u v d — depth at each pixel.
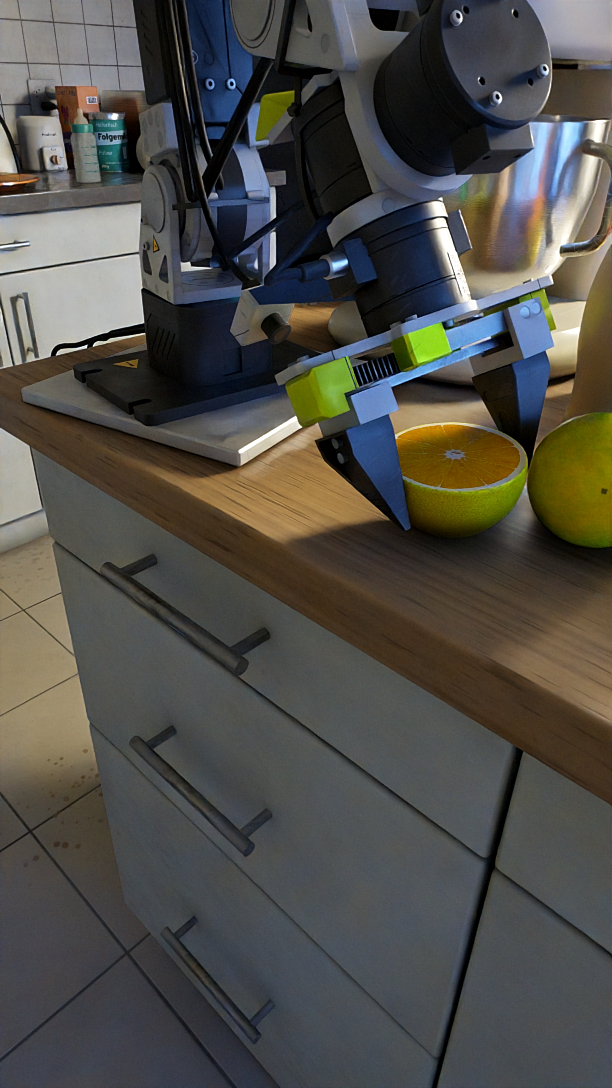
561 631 0.334
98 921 1.145
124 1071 0.972
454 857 0.437
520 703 0.310
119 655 0.695
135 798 0.826
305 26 0.313
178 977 1.075
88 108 1.979
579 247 0.556
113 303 1.910
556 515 0.370
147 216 0.502
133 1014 1.031
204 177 0.449
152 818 0.810
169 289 0.508
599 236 0.540
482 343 0.379
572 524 0.366
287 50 0.319
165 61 0.440
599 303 0.385
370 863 0.509
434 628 0.335
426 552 0.389
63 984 1.065
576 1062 0.428
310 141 0.341
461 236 0.363
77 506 0.633
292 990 0.706
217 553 0.440
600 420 0.363
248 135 0.479
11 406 0.577
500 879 0.415
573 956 0.394
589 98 0.638
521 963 0.429
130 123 2.043
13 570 1.962
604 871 0.354
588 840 0.354
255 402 0.536
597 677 0.308
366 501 0.436
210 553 0.446
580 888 0.370
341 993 0.627
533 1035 0.448
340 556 0.385
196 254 0.493
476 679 0.324
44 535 2.113
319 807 0.531
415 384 0.607
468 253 0.560
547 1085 0.458
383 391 0.338
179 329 0.518
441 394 0.587
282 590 0.405
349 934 0.574
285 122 0.351
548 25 0.511
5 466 1.869
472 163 0.284
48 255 1.737
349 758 0.478
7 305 1.713
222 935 0.792
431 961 0.501
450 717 0.391
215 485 0.451
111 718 0.780
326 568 0.375
